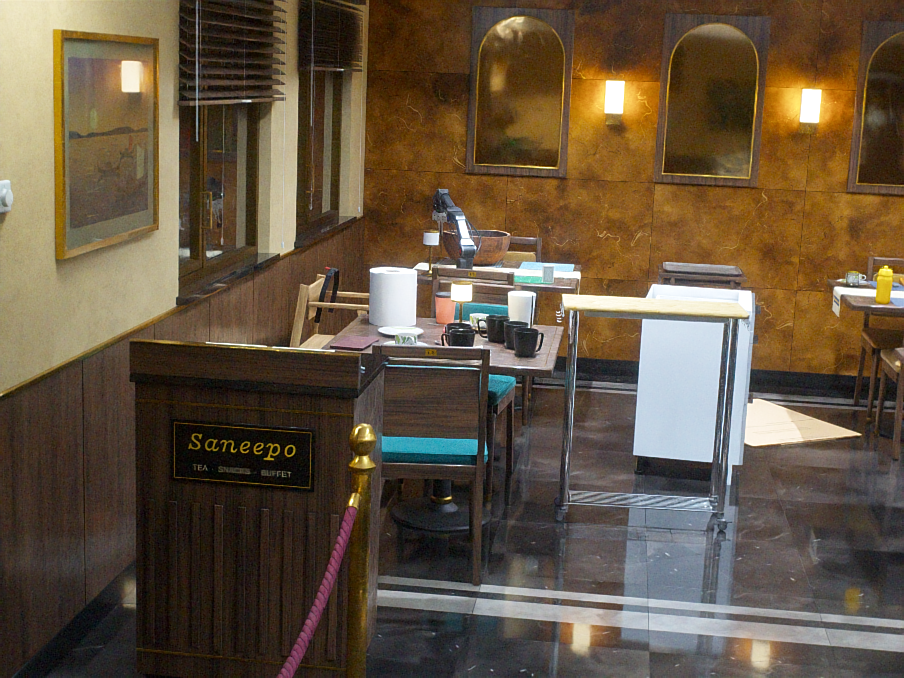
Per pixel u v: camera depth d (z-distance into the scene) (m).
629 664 4.274
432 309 6.235
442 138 8.359
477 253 7.576
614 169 8.258
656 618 4.652
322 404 3.687
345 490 3.724
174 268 4.983
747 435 7.109
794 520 5.772
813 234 8.174
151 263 4.734
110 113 4.235
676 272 7.856
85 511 4.241
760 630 4.585
